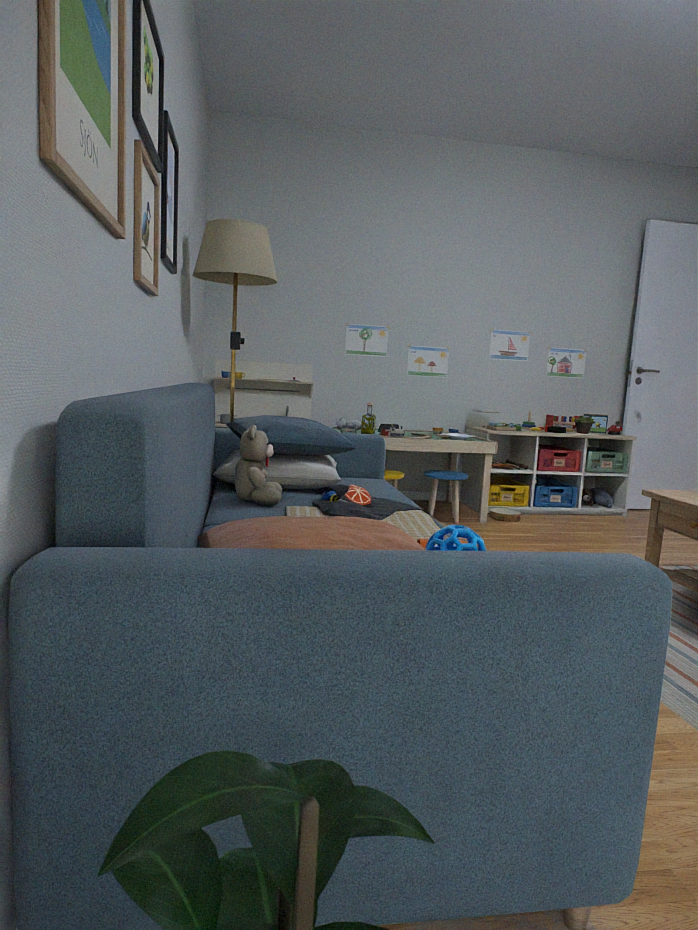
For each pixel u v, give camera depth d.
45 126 0.875
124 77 1.345
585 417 4.365
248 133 4.067
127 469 0.875
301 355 4.327
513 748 0.865
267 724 0.803
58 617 0.752
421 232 4.328
